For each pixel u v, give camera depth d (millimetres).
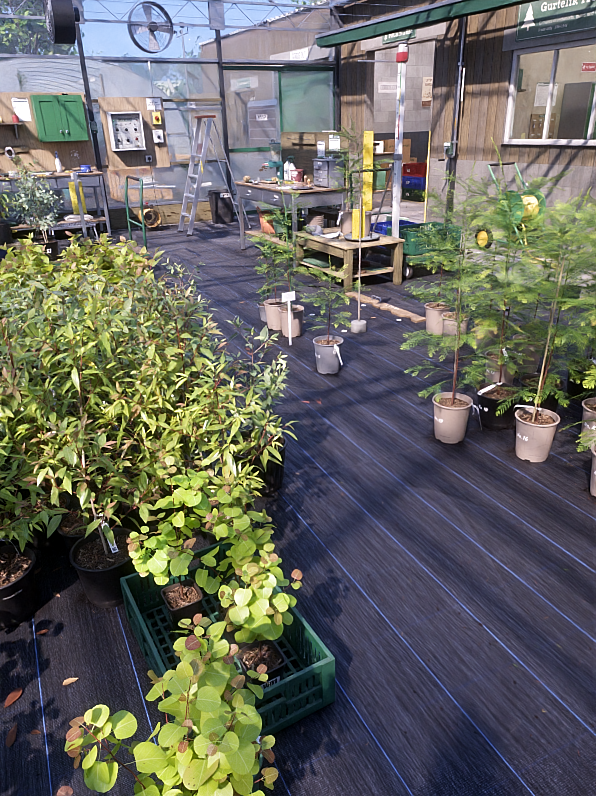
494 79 7342
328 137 6334
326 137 6368
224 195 9324
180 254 7343
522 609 1924
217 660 1239
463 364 3834
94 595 1951
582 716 1582
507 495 2501
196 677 1133
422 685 1678
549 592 1989
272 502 2499
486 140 7652
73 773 1480
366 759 1489
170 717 1584
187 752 1001
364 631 1858
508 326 4500
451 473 2666
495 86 7351
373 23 8244
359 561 2152
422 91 13929
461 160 8102
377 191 10455
